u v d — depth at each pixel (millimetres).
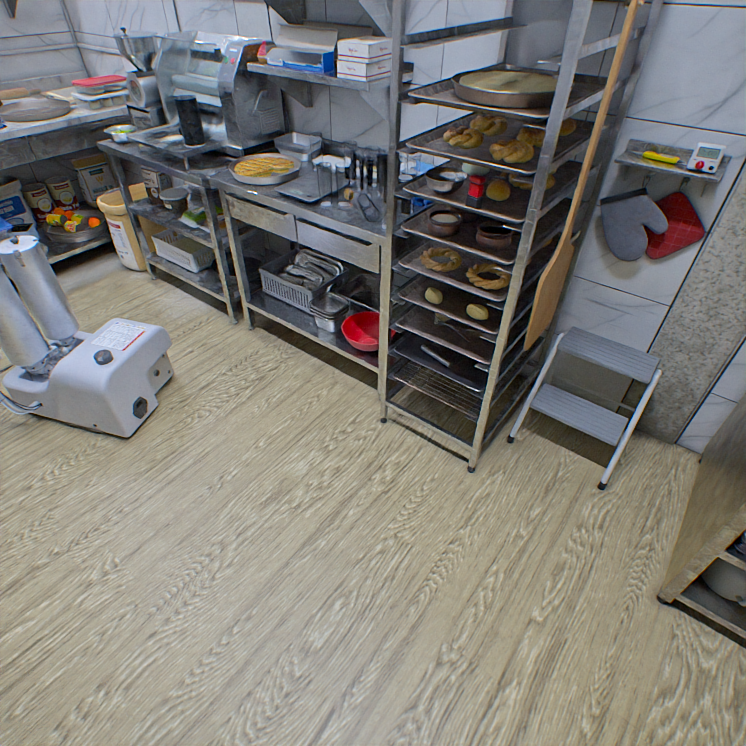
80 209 3542
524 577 1645
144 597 1588
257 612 1553
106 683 1401
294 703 1365
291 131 2511
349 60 1766
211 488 1913
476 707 1360
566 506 1857
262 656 1456
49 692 1383
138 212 2747
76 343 2375
